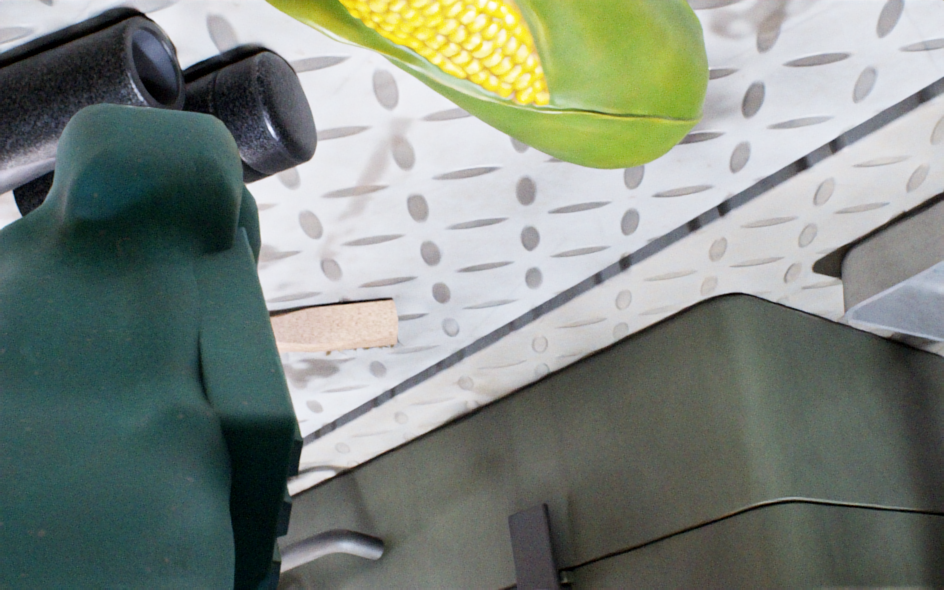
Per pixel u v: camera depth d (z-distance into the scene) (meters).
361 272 0.502
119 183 0.091
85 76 0.313
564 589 0.602
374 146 0.411
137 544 0.064
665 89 0.304
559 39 0.273
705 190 0.475
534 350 0.615
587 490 0.612
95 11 0.323
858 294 0.529
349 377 0.615
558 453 0.632
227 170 0.096
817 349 0.604
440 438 0.704
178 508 0.067
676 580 0.560
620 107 0.295
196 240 0.094
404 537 0.712
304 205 0.443
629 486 0.592
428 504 0.702
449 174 0.436
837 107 0.427
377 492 0.739
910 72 0.410
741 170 0.463
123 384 0.079
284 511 0.080
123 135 0.094
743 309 0.572
